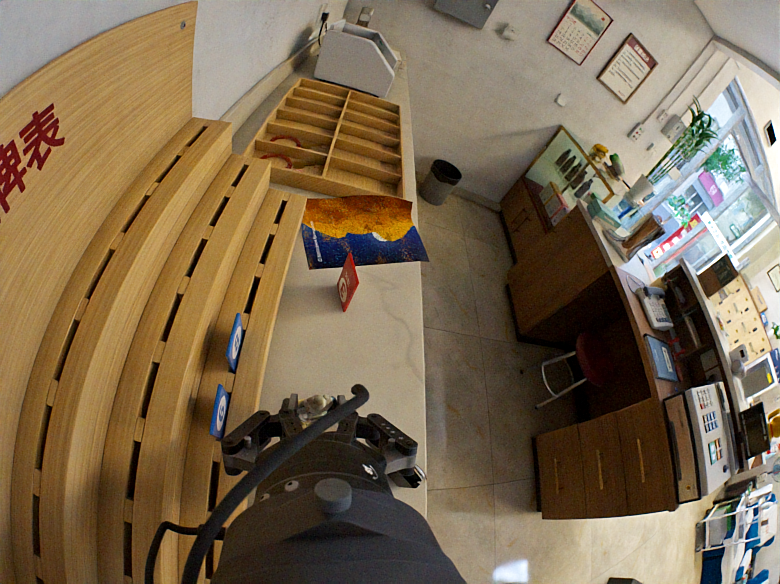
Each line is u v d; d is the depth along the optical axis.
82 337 0.143
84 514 0.101
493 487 1.232
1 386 0.073
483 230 2.233
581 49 1.223
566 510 1.015
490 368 1.587
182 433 0.207
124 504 0.135
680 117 1.377
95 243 0.177
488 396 1.490
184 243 0.266
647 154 1.762
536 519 1.200
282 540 0.066
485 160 2.064
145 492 0.148
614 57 1.191
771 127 0.937
